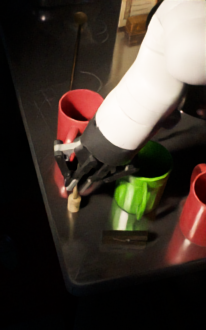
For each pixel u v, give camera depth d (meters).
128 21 1.155
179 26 0.494
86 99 0.909
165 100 0.562
